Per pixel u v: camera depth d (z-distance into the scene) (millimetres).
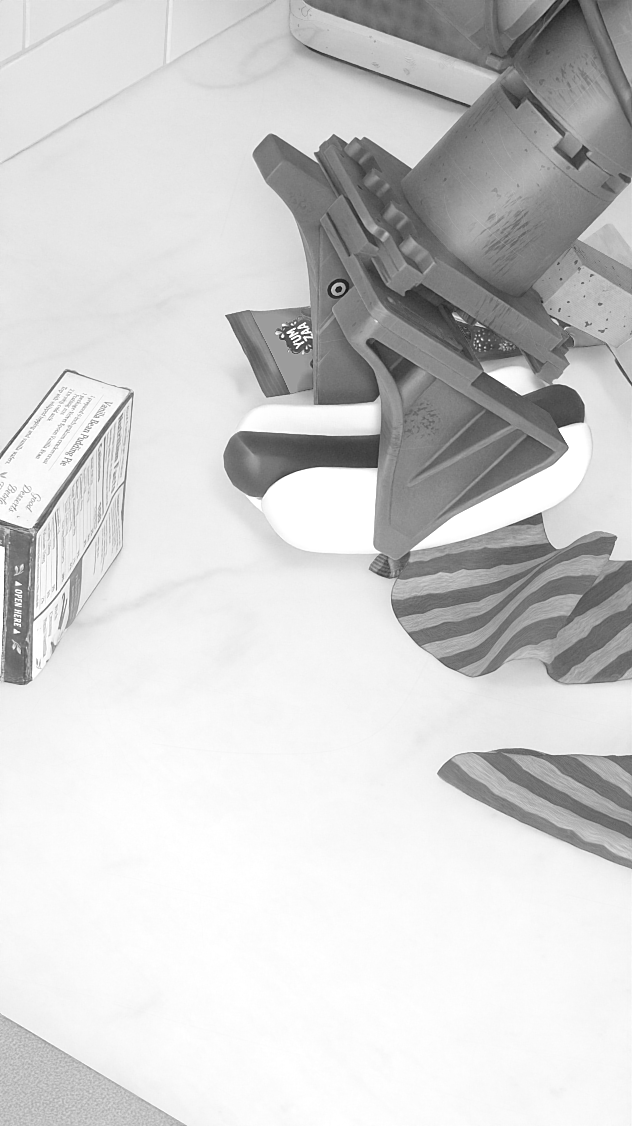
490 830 1156
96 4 1546
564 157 933
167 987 1075
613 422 1391
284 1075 1045
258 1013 1068
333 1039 1061
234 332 1386
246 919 1106
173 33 1624
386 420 959
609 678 1232
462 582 1277
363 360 1042
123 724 1189
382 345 938
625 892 1135
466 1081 1050
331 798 1164
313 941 1100
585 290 989
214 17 1655
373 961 1094
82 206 1508
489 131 939
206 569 1275
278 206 1524
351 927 1107
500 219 941
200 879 1121
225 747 1183
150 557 1278
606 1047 1069
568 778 1175
